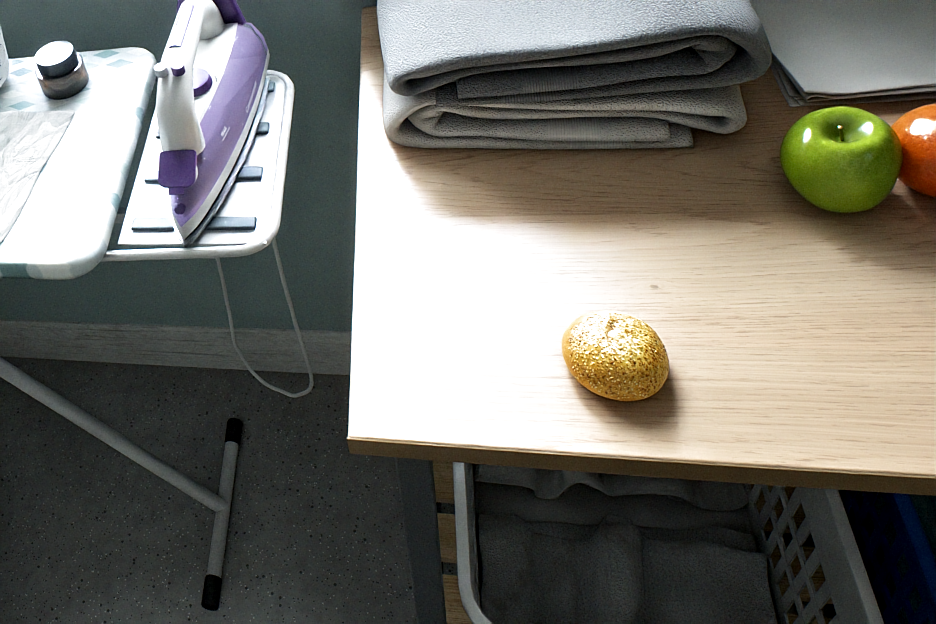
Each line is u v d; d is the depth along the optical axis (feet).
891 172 2.195
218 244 2.871
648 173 2.639
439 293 2.559
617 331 2.180
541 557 3.924
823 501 3.089
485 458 2.210
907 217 2.272
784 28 2.821
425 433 2.261
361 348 2.504
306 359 4.845
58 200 3.142
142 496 5.308
